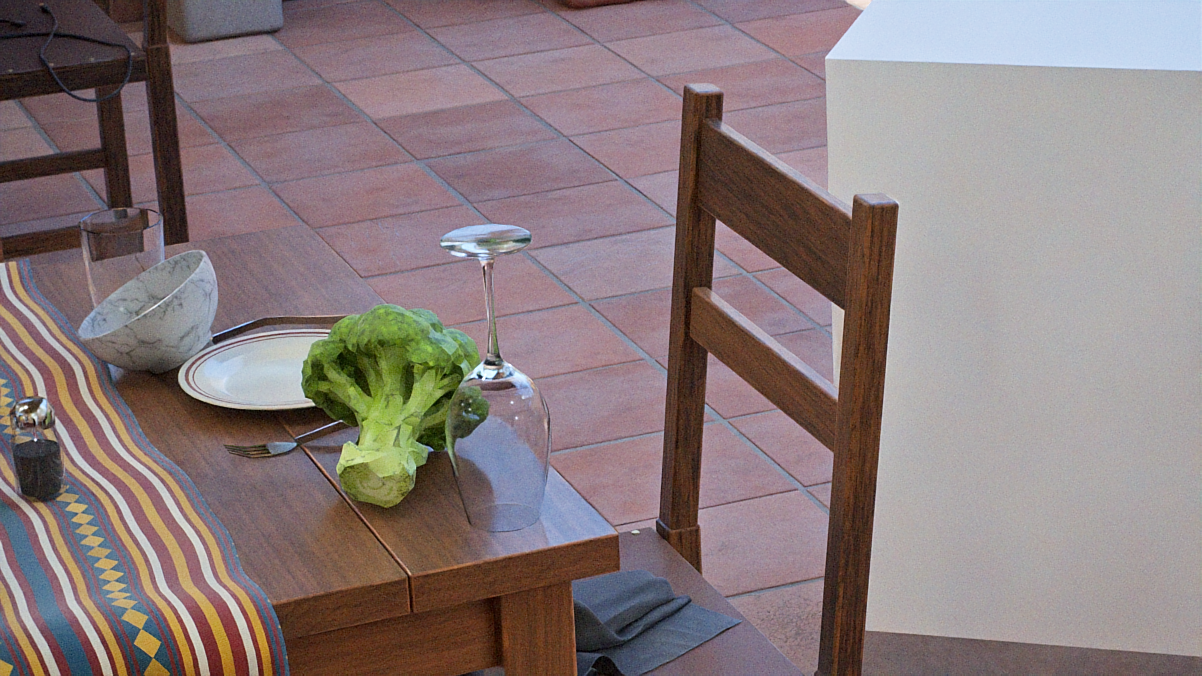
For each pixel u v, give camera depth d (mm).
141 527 2651
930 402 3674
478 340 5184
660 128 6172
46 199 5919
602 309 5291
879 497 3732
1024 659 3763
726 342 3172
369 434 2664
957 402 3665
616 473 4674
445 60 6648
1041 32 3617
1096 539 3683
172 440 2820
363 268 5515
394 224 5719
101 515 2677
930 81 3539
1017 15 3684
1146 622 3704
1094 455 3647
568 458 4731
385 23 6925
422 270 5498
